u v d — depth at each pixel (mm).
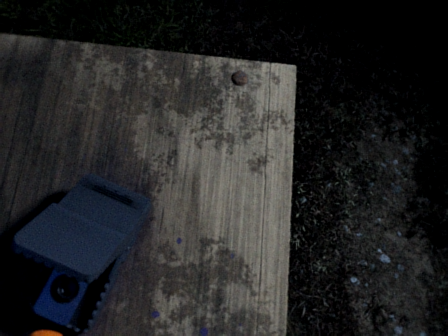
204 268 300
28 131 322
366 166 944
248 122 336
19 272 291
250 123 335
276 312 294
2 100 328
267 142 332
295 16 1055
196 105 337
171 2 1043
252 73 349
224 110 337
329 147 948
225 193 317
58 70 338
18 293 287
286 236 311
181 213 311
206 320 290
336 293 859
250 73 349
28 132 321
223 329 289
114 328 285
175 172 320
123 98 335
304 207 908
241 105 340
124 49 348
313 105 971
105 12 1017
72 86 335
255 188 320
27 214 303
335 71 1007
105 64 343
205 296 294
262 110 340
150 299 291
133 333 284
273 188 321
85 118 328
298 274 861
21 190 308
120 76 340
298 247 883
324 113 977
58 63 340
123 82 339
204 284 297
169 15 1027
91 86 336
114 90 336
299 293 854
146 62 345
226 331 289
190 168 321
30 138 320
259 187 320
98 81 338
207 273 299
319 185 925
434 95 1012
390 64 1024
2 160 314
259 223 312
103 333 283
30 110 327
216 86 343
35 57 340
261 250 306
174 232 306
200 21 1028
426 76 1028
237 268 302
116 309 288
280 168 326
